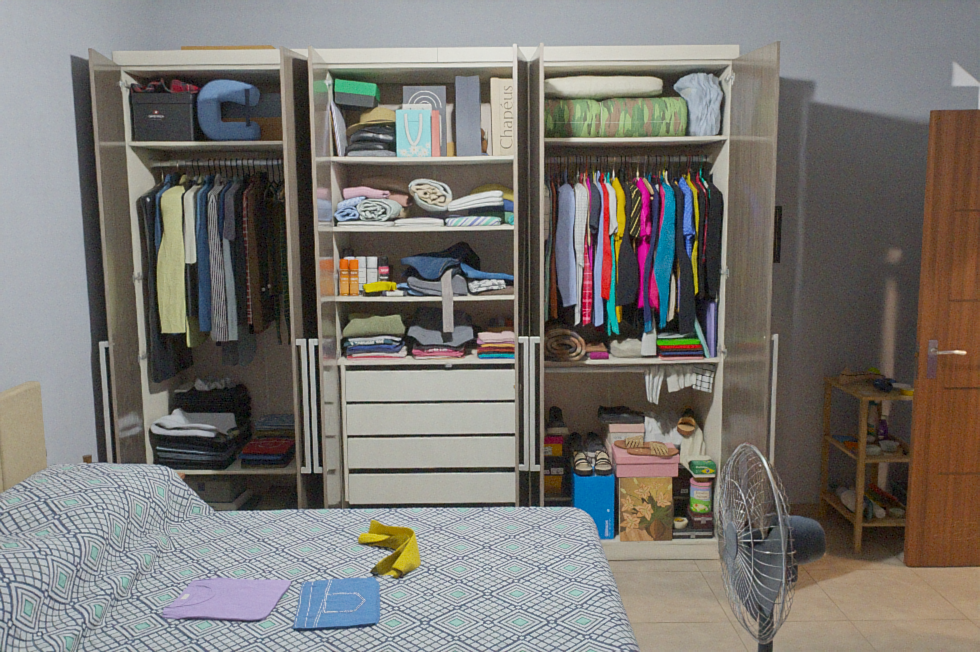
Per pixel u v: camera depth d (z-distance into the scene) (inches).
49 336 127.62
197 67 151.30
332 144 157.01
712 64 151.85
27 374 121.32
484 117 173.34
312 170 135.67
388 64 151.33
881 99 173.94
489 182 175.10
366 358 160.14
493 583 96.32
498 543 107.53
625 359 161.02
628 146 169.34
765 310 139.57
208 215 155.46
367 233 176.43
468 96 154.45
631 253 157.10
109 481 105.98
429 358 160.17
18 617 78.60
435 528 112.66
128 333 149.92
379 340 160.59
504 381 159.94
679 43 172.33
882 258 178.32
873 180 176.14
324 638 84.57
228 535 111.03
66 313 132.93
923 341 153.65
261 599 92.03
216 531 112.41
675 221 157.66
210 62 150.39
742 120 146.70
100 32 145.98
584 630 85.56
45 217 126.81
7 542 87.25
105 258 137.59
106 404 141.00
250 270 157.38
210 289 157.89
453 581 96.93
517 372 140.42
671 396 181.29
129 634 85.69
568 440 182.52
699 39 172.23
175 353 168.95
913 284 179.08
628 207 155.57
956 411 155.41
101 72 138.09
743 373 148.93
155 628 86.92
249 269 157.39
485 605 91.11
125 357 147.35
